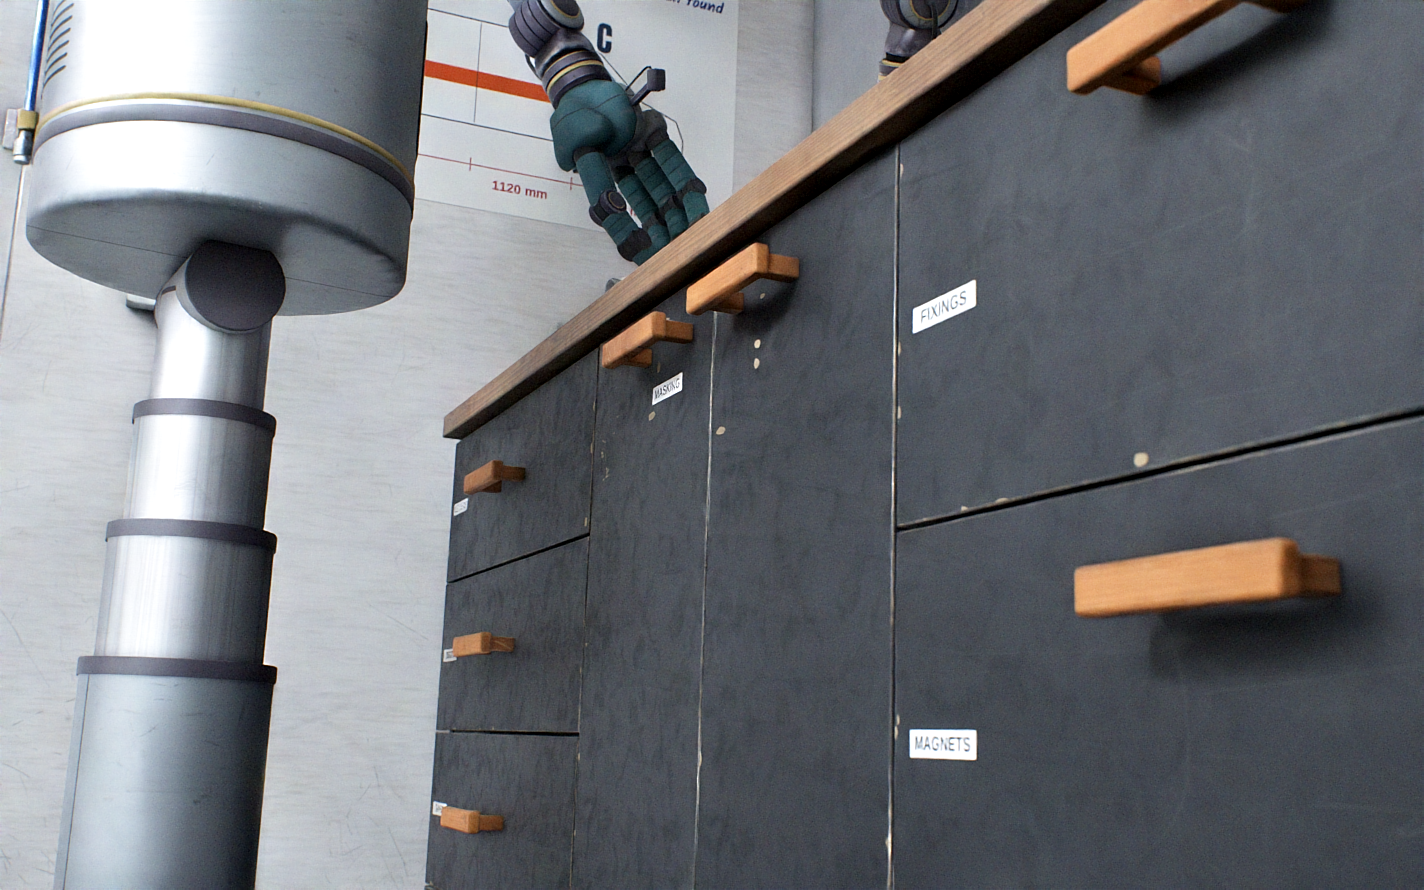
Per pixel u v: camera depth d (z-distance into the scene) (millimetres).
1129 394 741
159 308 1408
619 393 1454
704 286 1167
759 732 1083
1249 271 673
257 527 1343
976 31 877
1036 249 829
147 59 1258
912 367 940
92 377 2125
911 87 942
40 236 1339
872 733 934
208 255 1326
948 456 889
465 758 1831
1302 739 614
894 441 952
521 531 1716
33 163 1333
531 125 2475
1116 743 720
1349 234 621
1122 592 664
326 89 1304
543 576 1617
